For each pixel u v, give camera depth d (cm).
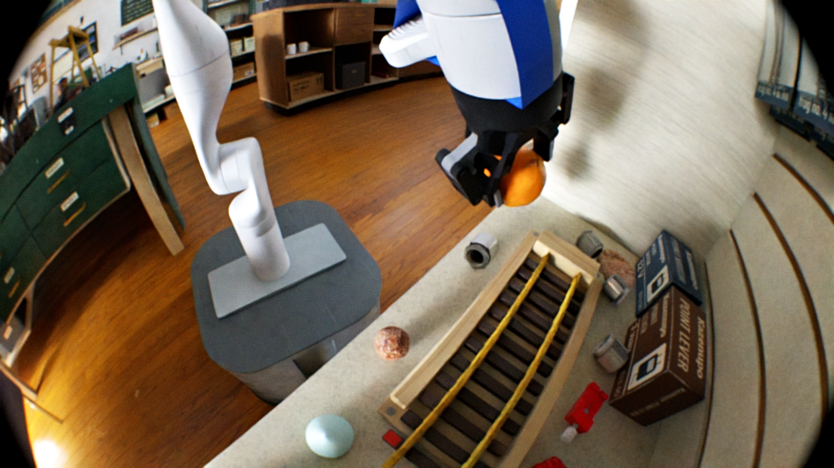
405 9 13.7
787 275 8.7
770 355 8.3
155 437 48.9
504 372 24.1
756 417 6.6
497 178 21.8
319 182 139.9
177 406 59.1
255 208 46.6
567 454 19.9
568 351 25.1
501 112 14.5
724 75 14.6
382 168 153.1
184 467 46.5
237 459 16.9
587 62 29.4
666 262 27.9
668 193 31.0
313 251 68.9
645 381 18.8
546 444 20.7
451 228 125.6
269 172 143.7
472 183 20.8
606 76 28.8
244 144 40.1
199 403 62.4
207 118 29.3
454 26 9.9
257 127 185.4
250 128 184.4
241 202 47.9
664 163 29.3
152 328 74.0
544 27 9.1
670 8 14.9
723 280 22.0
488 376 23.5
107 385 51.7
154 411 54.7
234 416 63.1
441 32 10.8
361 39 195.0
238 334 52.3
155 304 80.7
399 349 24.0
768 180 14.1
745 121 15.2
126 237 100.0
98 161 44.8
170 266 93.9
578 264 32.1
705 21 11.8
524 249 34.2
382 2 191.9
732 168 20.4
